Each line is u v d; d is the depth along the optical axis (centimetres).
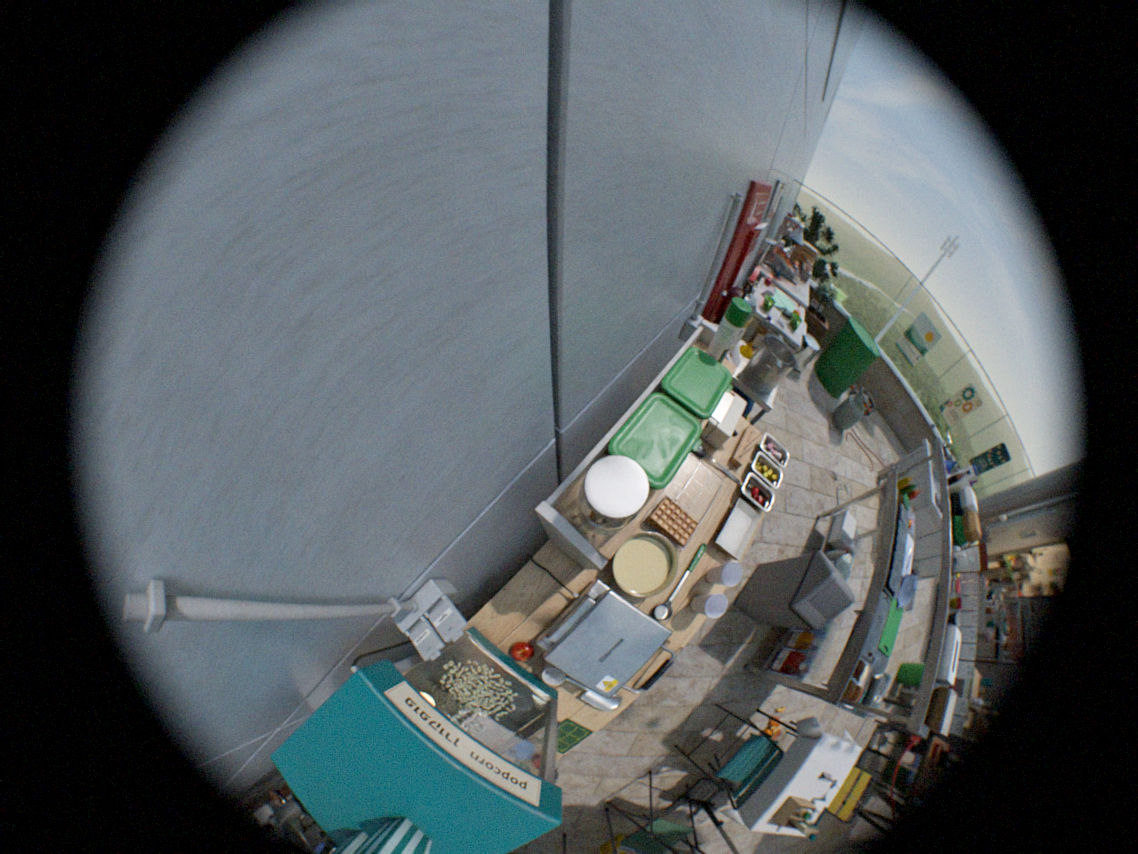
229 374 5.5
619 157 17.9
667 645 73.0
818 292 216.3
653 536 88.9
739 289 97.5
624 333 50.9
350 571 23.2
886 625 49.4
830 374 226.2
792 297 181.0
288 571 13.5
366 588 27.9
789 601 94.7
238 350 5.6
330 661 24.4
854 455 201.7
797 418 218.3
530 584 86.0
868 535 124.8
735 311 52.9
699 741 88.6
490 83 5.9
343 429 15.8
